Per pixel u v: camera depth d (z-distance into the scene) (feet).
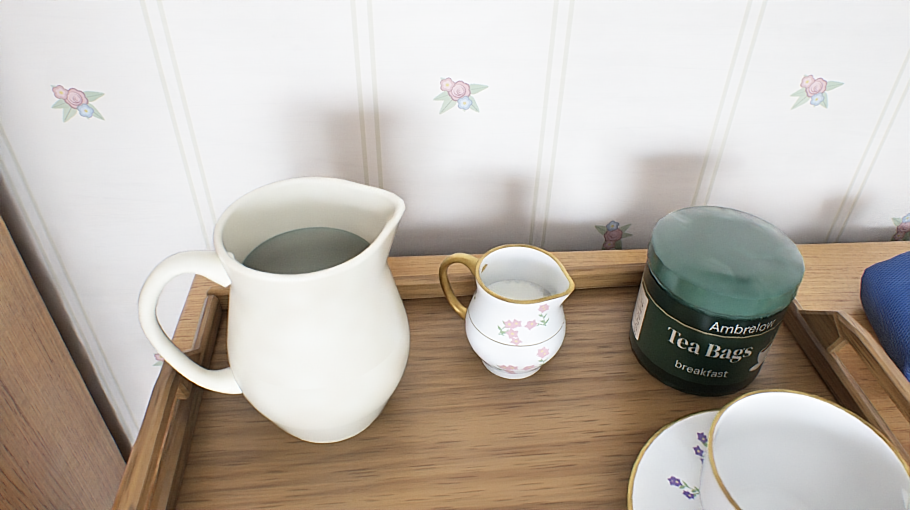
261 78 1.459
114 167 1.569
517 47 1.456
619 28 1.445
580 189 1.704
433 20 1.406
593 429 1.264
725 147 1.654
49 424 1.721
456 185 1.670
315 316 1.000
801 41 1.491
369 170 1.625
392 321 1.115
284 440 1.232
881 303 1.418
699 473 1.150
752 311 1.171
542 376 1.365
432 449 1.223
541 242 1.803
